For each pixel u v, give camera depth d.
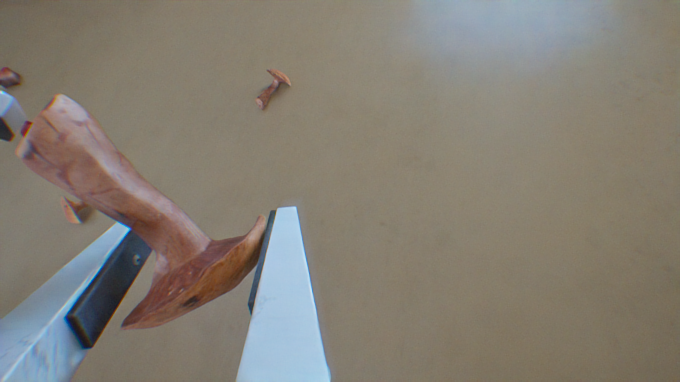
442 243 0.405
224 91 0.570
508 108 0.471
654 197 0.391
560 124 0.449
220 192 0.484
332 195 0.455
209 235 0.457
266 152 0.502
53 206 0.520
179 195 0.493
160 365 0.394
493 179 0.430
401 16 0.583
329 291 0.401
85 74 0.646
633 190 0.398
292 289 0.074
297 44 0.592
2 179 0.561
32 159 0.076
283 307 0.070
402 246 0.411
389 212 0.432
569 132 0.442
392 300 0.386
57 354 0.073
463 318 0.367
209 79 0.588
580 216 0.394
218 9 0.670
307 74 0.558
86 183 0.080
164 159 0.526
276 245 0.087
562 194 0.408
